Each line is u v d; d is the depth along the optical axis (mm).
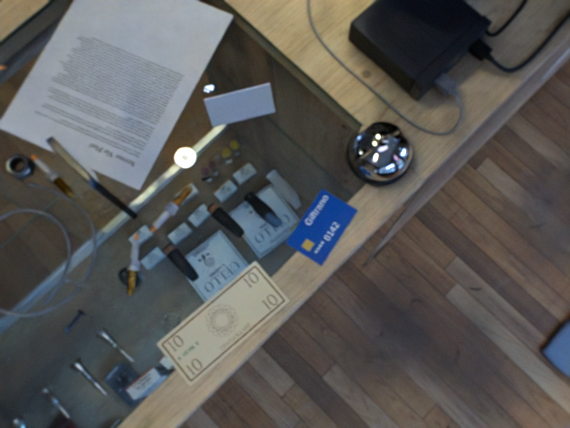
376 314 1645
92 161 765
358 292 1661
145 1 821
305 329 1639
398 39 748
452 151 760
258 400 1596
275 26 808
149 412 690
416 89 751
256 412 1588
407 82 755
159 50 803
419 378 1601
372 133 718
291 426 1578
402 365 1610
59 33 812
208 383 696
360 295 1658
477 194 1721
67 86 793
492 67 786
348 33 803
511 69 769
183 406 690
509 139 1760
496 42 795
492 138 1762
